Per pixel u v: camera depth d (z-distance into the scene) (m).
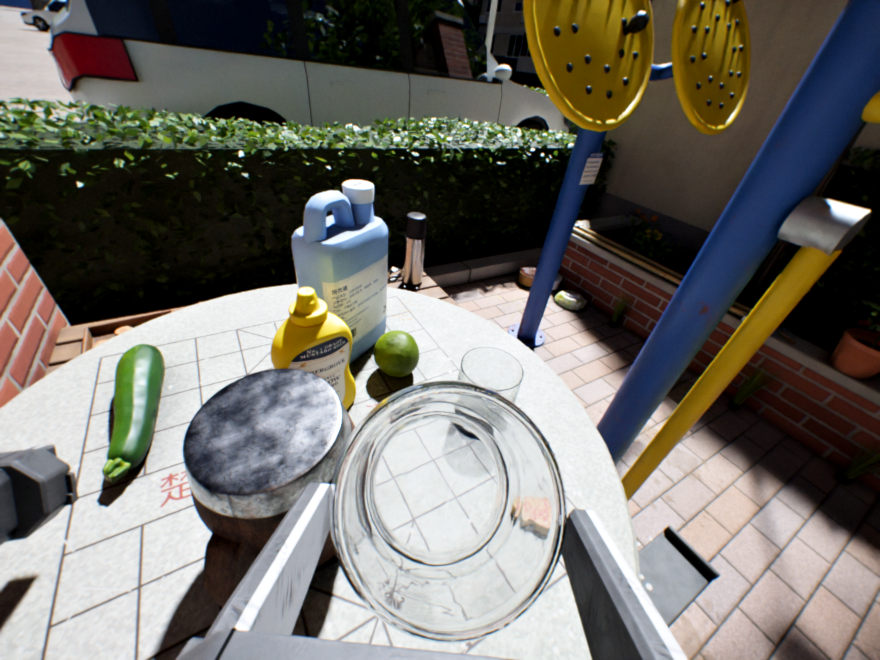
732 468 1.362
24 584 0.312
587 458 0.476
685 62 1.127
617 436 0.777
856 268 1.596
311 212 0.424
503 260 2.389
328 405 0.279
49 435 0.424
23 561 0.325
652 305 1.899
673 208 2.439
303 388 0.289
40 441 0.417
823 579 1.075
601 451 0.487
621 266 1.988
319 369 0.417
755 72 1.936
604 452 0.486
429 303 0.736
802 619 0.985
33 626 0.292
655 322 1.907
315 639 0.065
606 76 0.959
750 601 1.008
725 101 1.262
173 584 0.323
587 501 0.427
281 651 0.063
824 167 0.441
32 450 0.253
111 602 0.309
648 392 0.691
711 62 1.178
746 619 0.972
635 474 0.780
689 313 0.589
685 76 1.137
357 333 0.546
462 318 0.706
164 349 0.555
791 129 0.439
